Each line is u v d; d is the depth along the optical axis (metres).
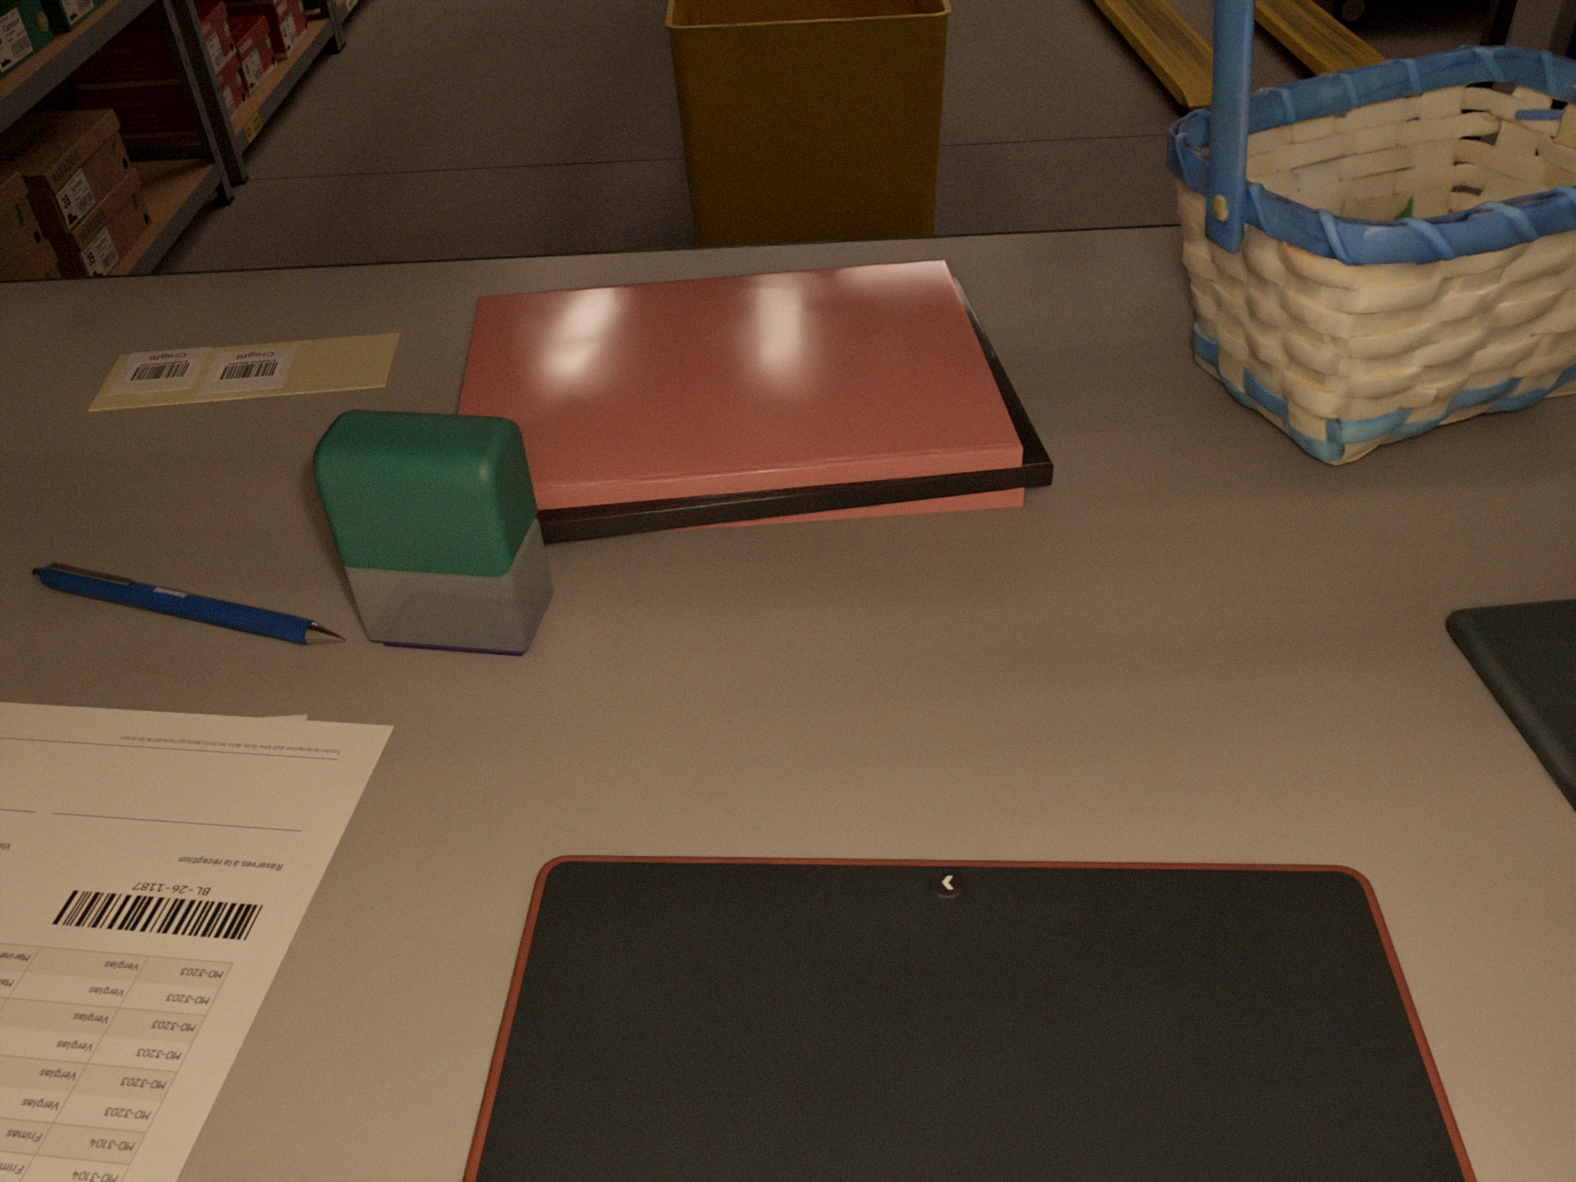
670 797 0.428
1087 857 0.402
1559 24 2.300
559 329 0.613
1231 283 0.544
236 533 0.548
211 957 0.385
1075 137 3.155
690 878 0.391
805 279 0.641
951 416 0.543
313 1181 0.334
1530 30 2.379
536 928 0.380
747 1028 0.352
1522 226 0.460
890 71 1.856
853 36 1.823
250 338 0.677
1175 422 0.582
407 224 2.935
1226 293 0.550
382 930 0.393
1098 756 0.433
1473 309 0.489
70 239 2.447
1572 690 0.430
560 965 0.370
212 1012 0.371
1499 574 0.495
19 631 0.506
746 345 0.595
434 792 0.434
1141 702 0.451
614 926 0.379
